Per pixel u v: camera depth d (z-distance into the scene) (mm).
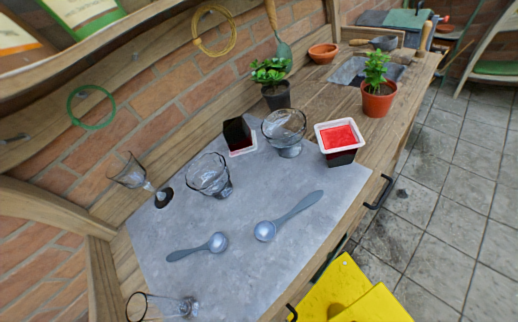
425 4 1427
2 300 384
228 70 589
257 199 428
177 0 265
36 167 328
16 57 188
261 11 564
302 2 655
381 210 1127
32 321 447
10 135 268
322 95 605
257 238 342
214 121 597
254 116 633
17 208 296
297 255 329
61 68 203
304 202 380
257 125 596
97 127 339
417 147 1314
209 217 432
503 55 1302
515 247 769
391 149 409
